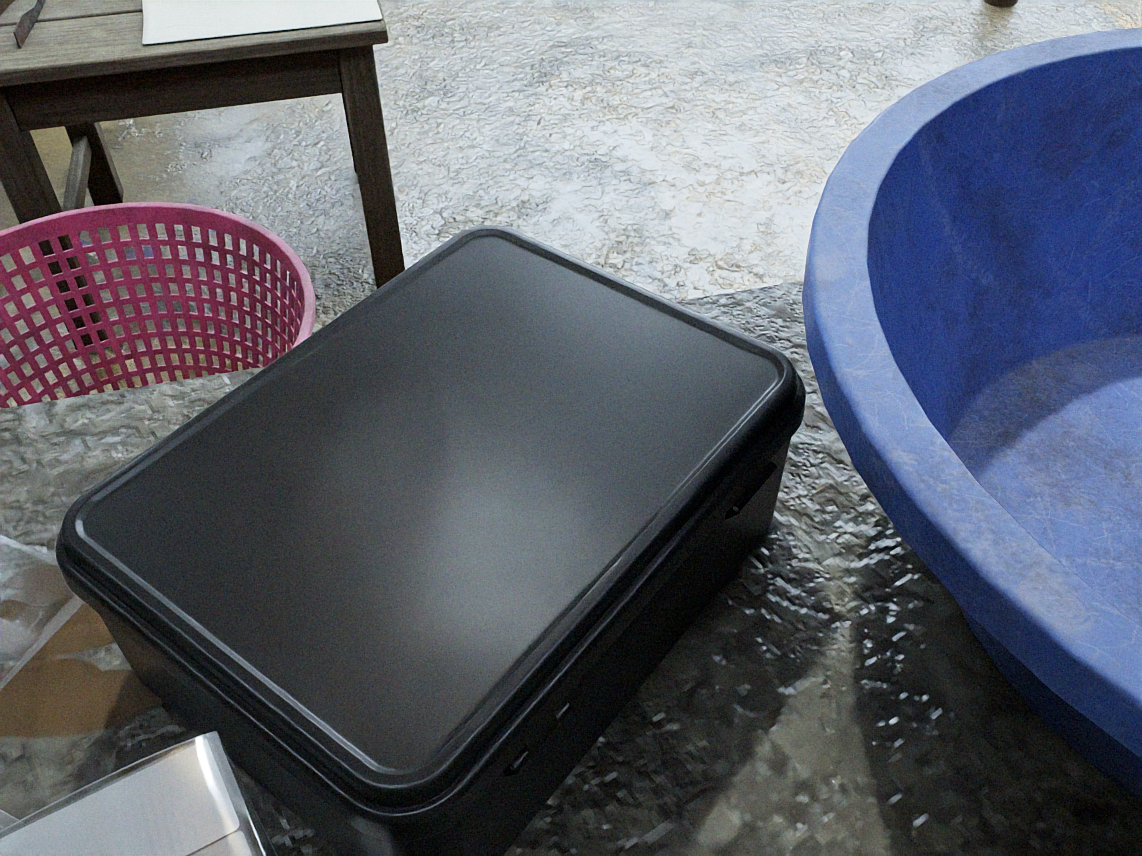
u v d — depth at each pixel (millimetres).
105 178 1850
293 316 1145
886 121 550
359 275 1750
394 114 2122
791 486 600
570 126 2082
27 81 1295
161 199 1911
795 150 2016
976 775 477
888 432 391
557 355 519
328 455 473
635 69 2248
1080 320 670
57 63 1292
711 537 490
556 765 455
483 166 1985
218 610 414
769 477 498
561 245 1807
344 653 400
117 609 425
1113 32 621
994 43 2327
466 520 446
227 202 1905
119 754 486
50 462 616
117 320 1245
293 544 437
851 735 491
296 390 503
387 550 435
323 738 373
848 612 539
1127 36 617
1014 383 651
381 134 1480
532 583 423
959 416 629
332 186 1939
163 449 474
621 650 455
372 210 1561
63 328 1656
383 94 2182
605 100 2154
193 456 473
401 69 2257
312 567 429
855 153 528
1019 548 353
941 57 2282
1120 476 597
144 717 500
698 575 502
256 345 1243
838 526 579
